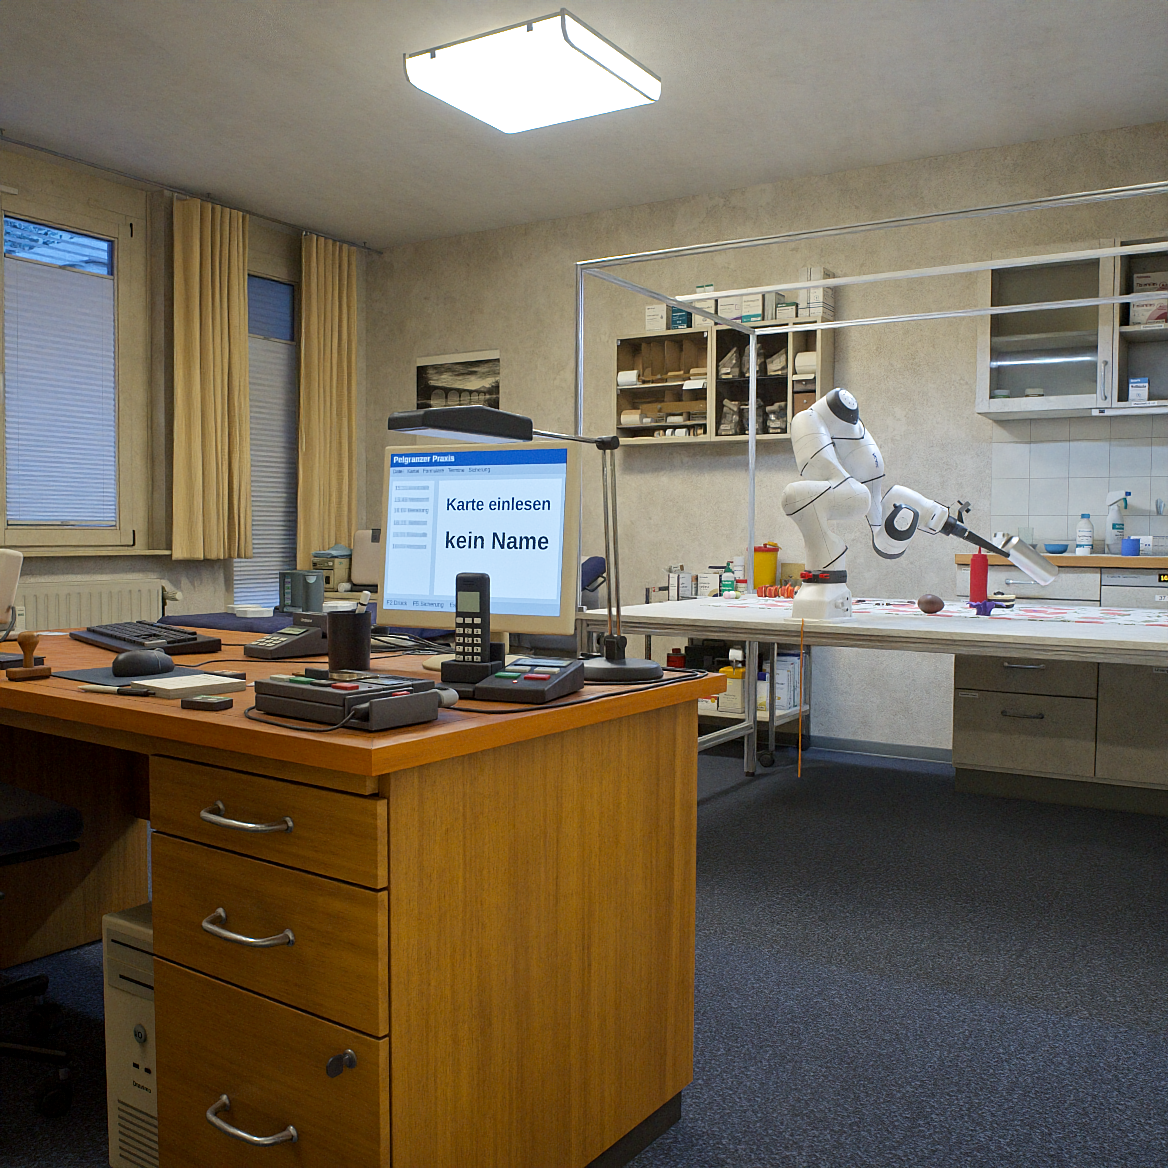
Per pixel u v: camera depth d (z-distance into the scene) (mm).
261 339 5881
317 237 5868
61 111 4224
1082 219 4406
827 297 4870
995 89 3971
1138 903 2942
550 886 1509
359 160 4812
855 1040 2144
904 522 3215
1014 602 3672
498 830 1414
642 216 5442
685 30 3535
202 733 1351
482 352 5965
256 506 5890
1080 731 3948
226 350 5360
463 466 1870
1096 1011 2270
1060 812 3920
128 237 5159
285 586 4389
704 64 3795
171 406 5301
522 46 3484
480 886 1389
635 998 1699
